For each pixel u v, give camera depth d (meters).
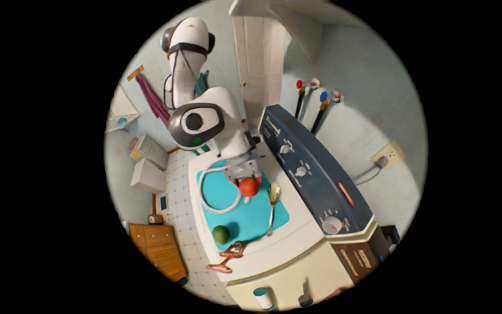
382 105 0.134
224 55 0.898
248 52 0.804
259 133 0.589
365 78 0.143
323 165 0.271
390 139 0.139
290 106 0.548
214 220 0.287
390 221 0.122
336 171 0.256
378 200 0.194
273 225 0.288
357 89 0.185
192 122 0.129
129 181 0.526
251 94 1.320
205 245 0.233
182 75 0.146
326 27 0.124
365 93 0.167
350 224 0.174
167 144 1.391
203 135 0.146
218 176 0.399
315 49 0.207
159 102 0.772
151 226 0.426
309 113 0.435
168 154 1.537
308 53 0.217
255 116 1.703
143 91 0.485
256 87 1.276
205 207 0.301
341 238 0.205
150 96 0.622
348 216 0.185
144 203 0.671
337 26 0.096
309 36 0.162
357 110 0.217
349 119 0.259
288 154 0.388
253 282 0.152
